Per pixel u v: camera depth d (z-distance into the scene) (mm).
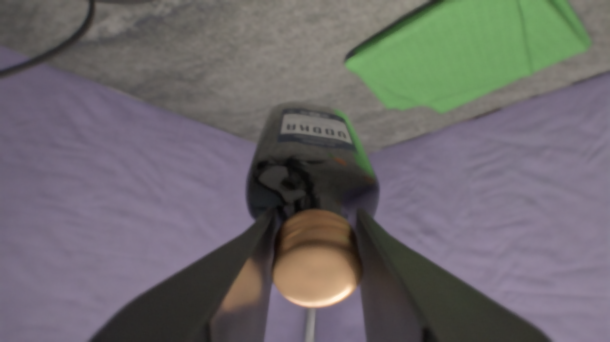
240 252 84
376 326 89
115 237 666
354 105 698
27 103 625
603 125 518
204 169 820
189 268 76
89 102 689
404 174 813
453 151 717
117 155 704
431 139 776
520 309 538
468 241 634
